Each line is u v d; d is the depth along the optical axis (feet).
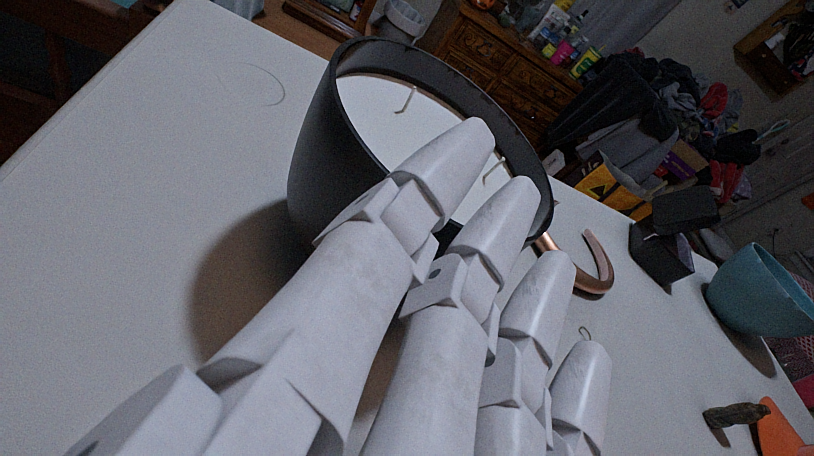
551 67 7.175
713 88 7.810
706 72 9.043
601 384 0.258
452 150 0.224
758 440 1.647
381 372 0.862
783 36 7.991
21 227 0.647
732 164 7.881
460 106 0.926
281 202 0.989
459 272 0.206
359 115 0.693
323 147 0.563
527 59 7.109
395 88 0.830
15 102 2.053
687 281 2.325
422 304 0.197
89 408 0.564
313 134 0.588
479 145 0.246
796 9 7.543
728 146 7.783
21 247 0.631
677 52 8.627
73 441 0.534
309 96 1.321
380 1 7.651
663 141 6.806
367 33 7.592
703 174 8.027
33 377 0.549
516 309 0.252
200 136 0.970
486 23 6.493
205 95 1.061
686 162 7.427
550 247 1.486
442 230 0.528
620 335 1.520
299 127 1.198
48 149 0.747
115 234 0.725
